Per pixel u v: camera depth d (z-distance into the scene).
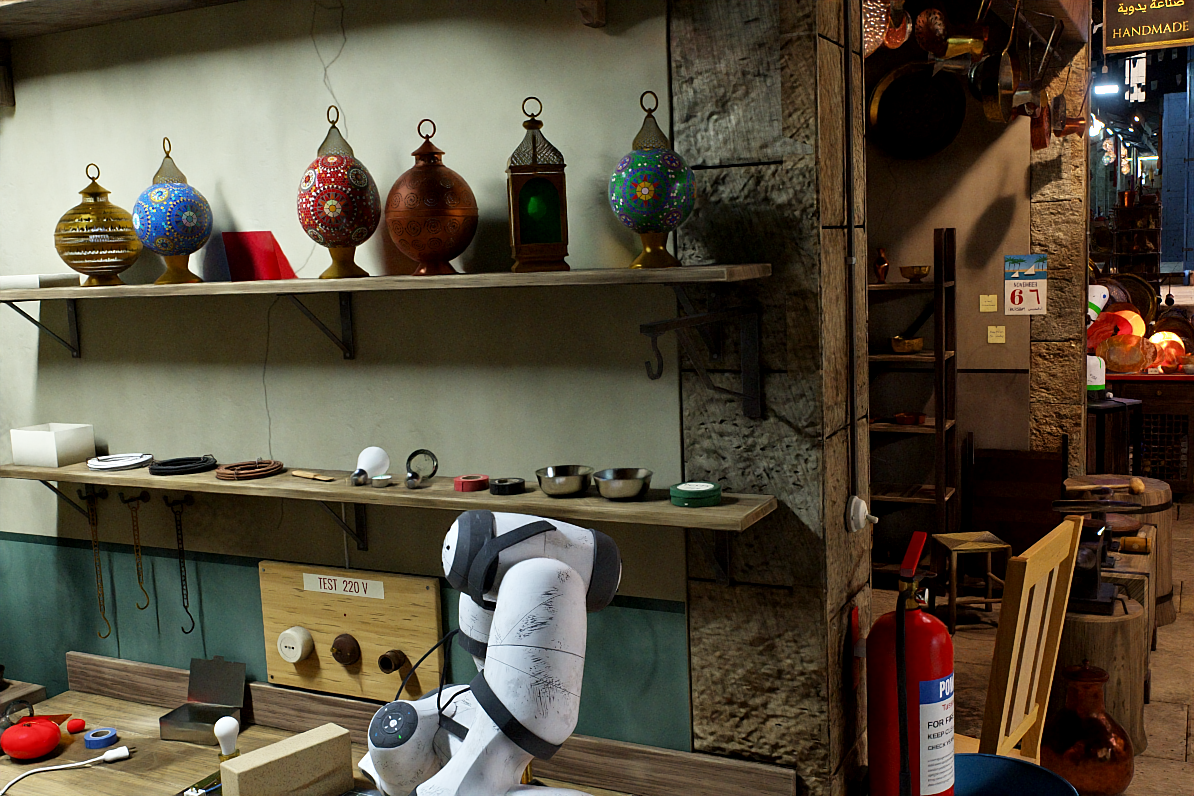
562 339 2.103
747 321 1.936
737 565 2.013
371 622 2.354
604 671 2.157
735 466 1.990
